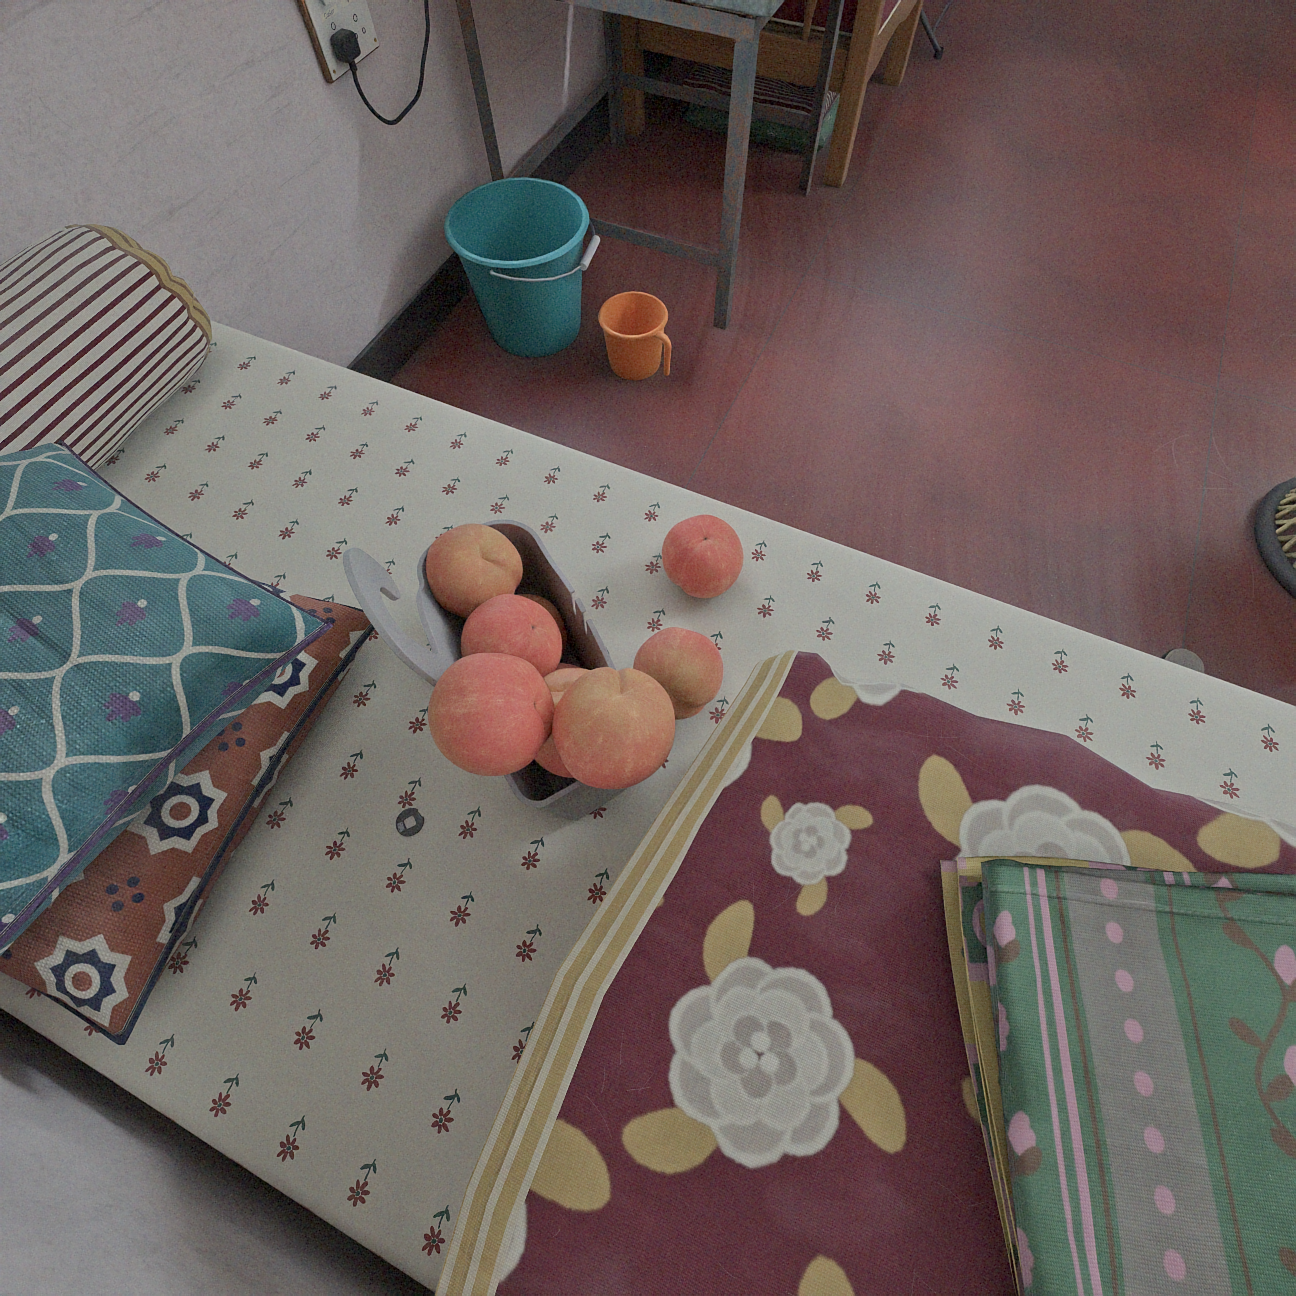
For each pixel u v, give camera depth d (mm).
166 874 538
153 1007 573
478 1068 548
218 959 587
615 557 768
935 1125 352
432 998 570
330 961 583
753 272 1677
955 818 422
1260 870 407
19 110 801
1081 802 420
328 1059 554
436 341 1576
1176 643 1213
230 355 925
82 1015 525
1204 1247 306
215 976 581
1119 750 662
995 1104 340
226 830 579
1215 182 1828
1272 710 686
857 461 1406
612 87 1816
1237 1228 308
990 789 430
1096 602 1251
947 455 1411
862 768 434
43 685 472
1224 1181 316
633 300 1472
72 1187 459
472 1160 523
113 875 518
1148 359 1531
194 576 524
